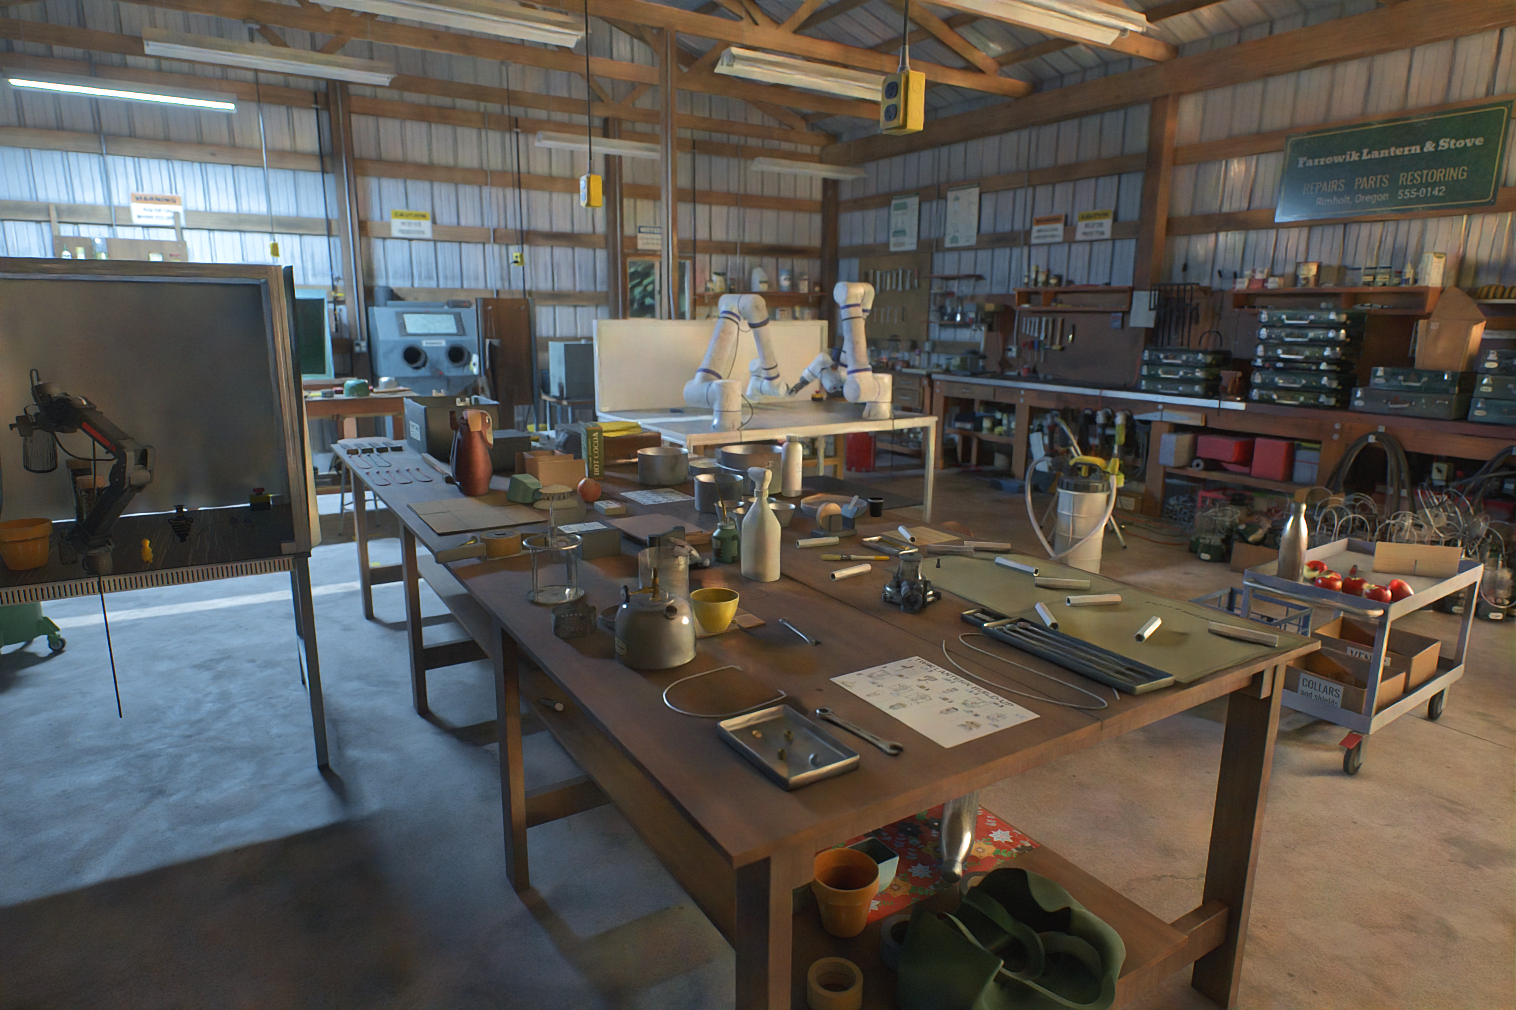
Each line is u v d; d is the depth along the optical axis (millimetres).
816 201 10505
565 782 2391
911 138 9105
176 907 2250
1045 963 1707
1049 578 2131
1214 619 1917
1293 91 6172
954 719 1435
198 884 2340
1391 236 5761
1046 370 8152
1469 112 5315
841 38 8201
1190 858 2499
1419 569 3284
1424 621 4470
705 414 5852
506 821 2320
